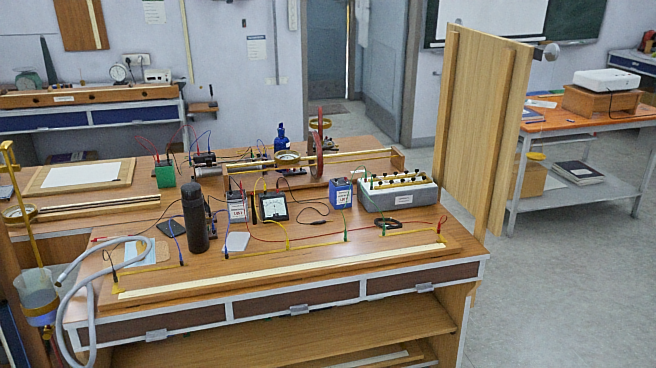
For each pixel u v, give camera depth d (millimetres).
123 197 2051
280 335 1891
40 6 3436
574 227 3382
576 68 4788
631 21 4721
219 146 4194
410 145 4673
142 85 3320
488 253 1682
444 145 1940
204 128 4094
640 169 4241
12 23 3438
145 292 1443
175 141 4078
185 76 3878
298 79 4122
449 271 1697
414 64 4330
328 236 1776
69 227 1836
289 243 1735
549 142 3051
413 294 2110
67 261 1879
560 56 4684
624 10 4650
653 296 2729
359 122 5367
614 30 4715
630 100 3092
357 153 2212
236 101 4067
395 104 4696
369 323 1950
